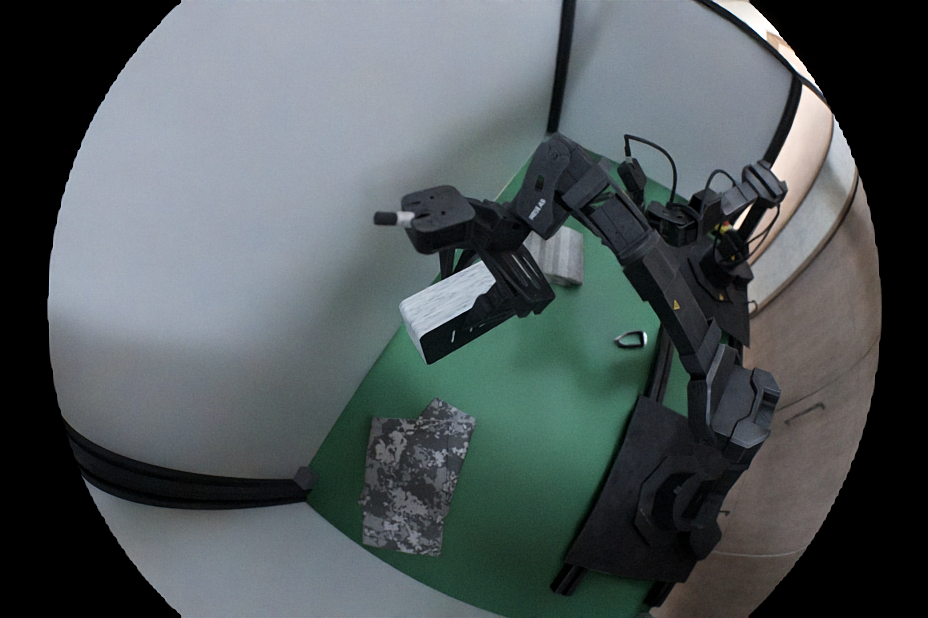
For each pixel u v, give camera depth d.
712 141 0.641
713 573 0.262
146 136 0.078
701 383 0.197
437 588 0.383
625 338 0.634
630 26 0.485
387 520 0.457
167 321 0.166
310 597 0.191
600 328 0.649
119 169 0.066
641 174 0.373
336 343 0.464
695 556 0.285
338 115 0.256
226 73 0.114
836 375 0.186
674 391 0.561
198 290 0.195
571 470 0.502
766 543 0.164
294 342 0.365
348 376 0.544
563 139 0.194
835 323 0.228
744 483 0.393
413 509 0.471
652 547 0.353
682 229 0.358
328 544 0.362
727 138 0.583
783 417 0.361
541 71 0.676
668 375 0.542
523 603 0.356
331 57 0.195
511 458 0.523
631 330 0.643
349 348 0.508
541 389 0.589
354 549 0.400
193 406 0.215
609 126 0.883
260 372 0.317
